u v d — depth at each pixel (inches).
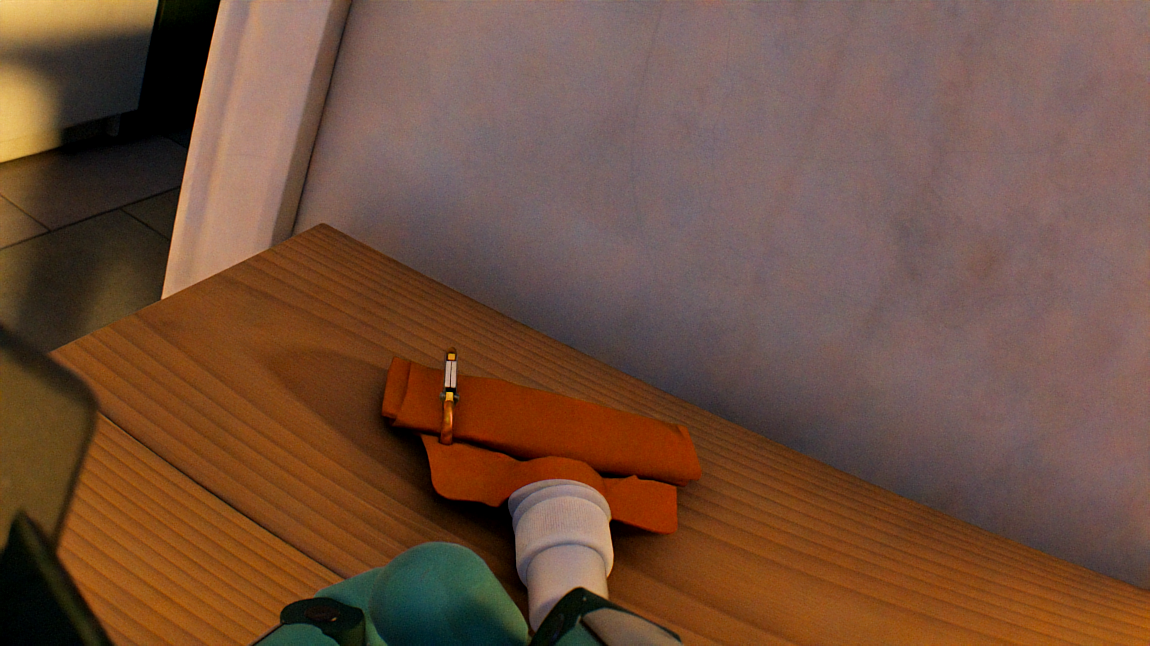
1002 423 12.79
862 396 13.97
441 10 16.47
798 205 14.10
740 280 14.73
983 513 13.06
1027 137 12.14
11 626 1.97
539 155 16.06
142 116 91.23
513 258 16.60
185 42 90.40
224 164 18.31
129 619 7.78
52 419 2.30
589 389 14.33
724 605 10.01
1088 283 11.85
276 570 9.06
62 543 8.41
